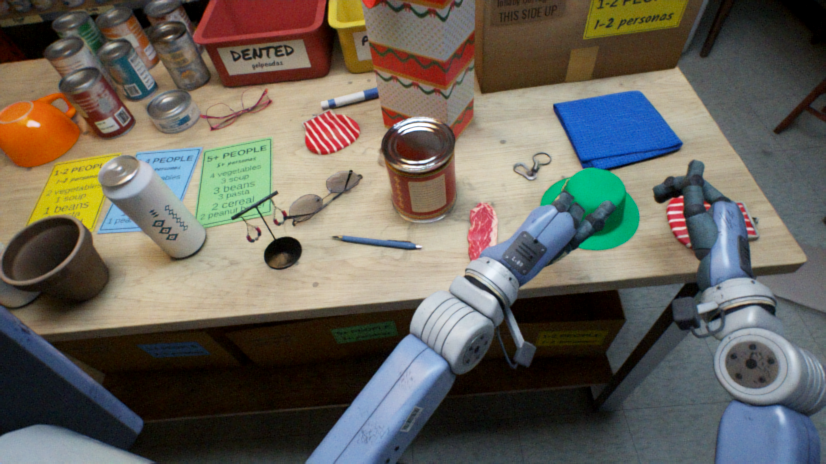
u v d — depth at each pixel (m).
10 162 0.891
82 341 1.139
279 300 0.645
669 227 0.647
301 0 0.999
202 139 0.870
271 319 0.652
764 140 1.839
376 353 1.273
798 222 1.604
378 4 0.633
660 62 0.832
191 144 0.865
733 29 2.281
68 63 0.899
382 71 0.728
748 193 0.667
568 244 0.521
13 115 0.845
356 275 0.656
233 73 0.930
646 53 0.815
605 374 1.178
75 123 0.924
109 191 0.577
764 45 2.184
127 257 0.720
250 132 0.867
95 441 0.200
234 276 0.677
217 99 0.941
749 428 0.398
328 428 1.365
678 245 0.629
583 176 0.642
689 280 0.619
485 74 0.828
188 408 1.241
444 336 0.473
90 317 0.661
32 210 0.802
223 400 1.244
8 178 0.863
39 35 2.555
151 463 0.198
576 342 1.129
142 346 1.168
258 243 0.709
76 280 0.633
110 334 0.665
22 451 0.169
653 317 1.459
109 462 0.181
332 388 1.232
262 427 1.387
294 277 0.665
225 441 1.374
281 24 1.042
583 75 0.843
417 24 0.622
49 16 2.019
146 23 2.252
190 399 1.256
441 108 0.716
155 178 0.605
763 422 0.391
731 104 1.977
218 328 1.172
